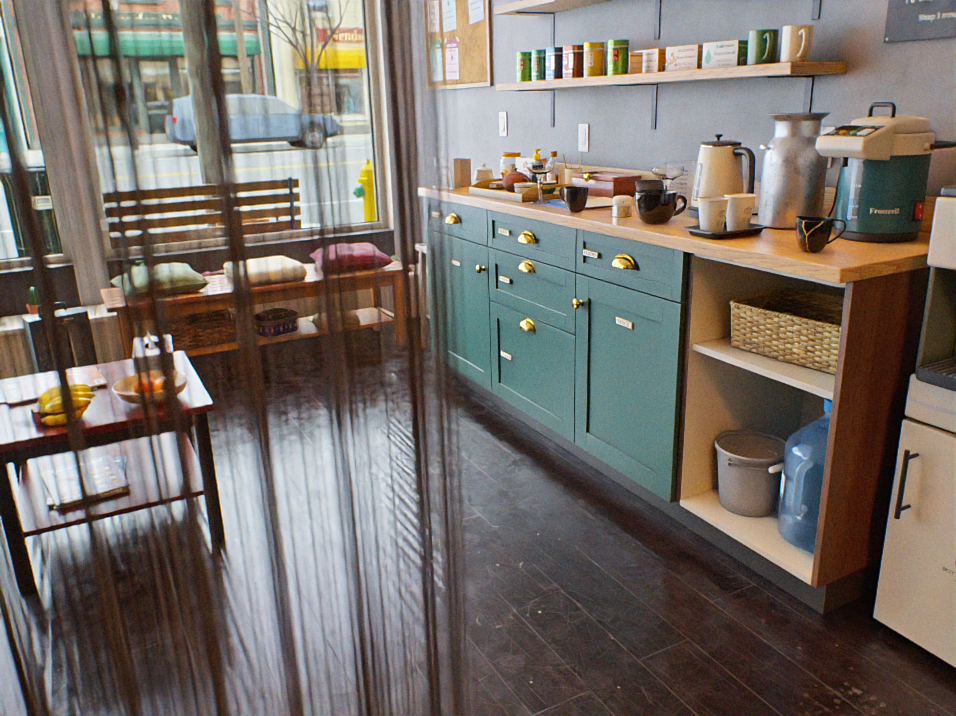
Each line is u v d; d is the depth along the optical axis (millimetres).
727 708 1665
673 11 2692
